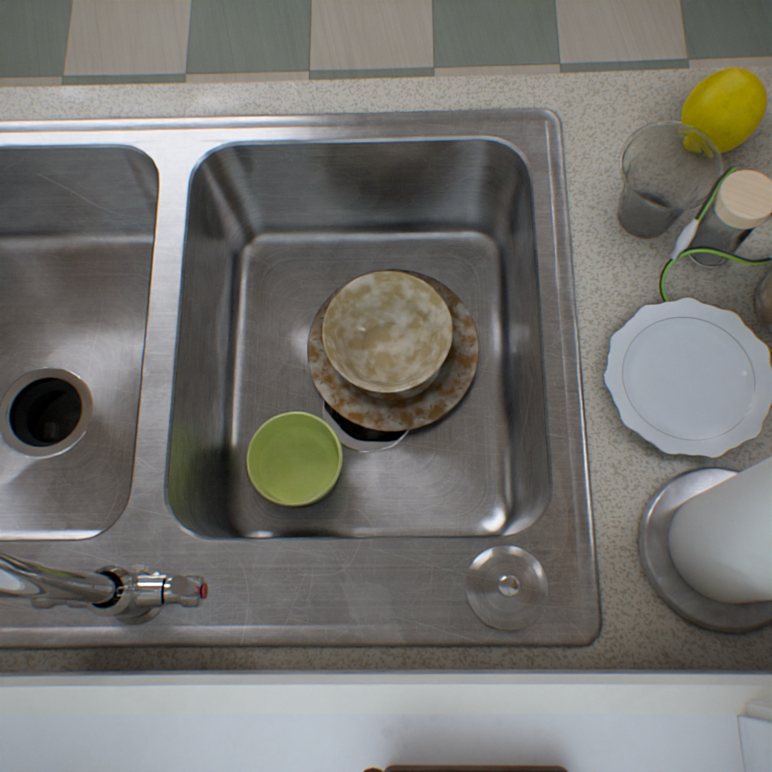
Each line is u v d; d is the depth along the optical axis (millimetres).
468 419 983
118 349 1029
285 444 975
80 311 1047
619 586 736
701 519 651
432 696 541
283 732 537
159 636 734
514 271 952
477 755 529
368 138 889
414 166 931
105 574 709
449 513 948
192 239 879
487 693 540
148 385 810
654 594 733
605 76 905
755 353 786
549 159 872
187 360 849
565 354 803
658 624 725
